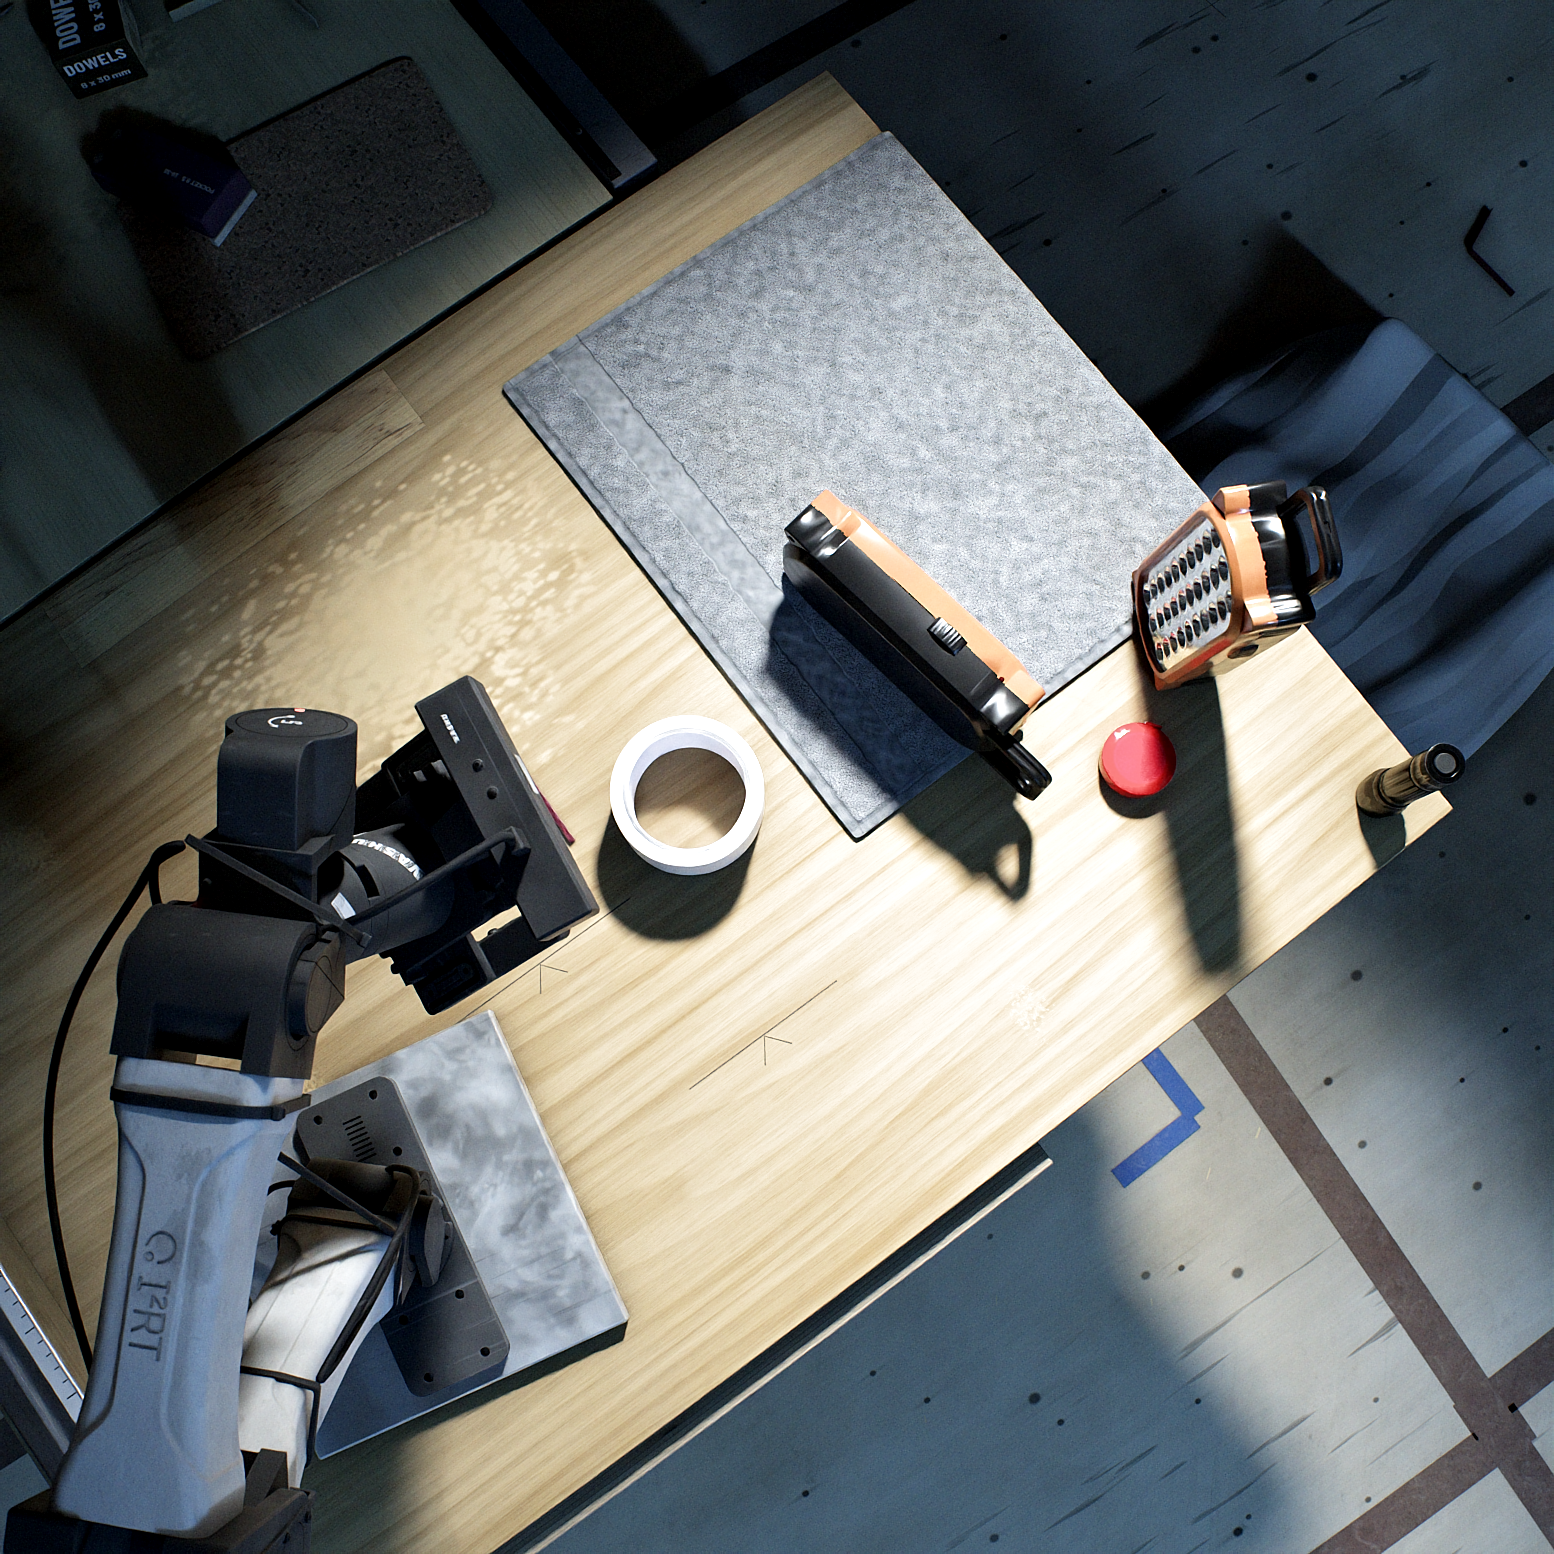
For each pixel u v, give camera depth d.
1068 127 1.959
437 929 0.768
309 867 0.651
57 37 1.124
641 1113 1.031
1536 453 1.699
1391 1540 1.650
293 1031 0.624
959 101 1.966
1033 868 1.061
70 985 1.045
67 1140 1.026
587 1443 0.992
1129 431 1.113
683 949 1.051
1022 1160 1.044
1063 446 1.112
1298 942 1.771
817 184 1.150
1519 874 1.785
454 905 0.760
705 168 1.156
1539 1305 1.696
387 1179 0.882
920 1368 1.687
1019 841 1.064
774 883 1.059
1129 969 1.048
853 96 1.967
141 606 1.094
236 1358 0.617
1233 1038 1.751
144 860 1.061
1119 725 1.079
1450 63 1.981
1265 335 1.907
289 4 1.184
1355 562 1.776
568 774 1.072
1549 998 1.759
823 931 1.053
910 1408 1.679
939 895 1.057
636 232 1.146
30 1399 0.957
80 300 1.138
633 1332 1.005
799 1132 1.029
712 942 1.052
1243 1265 1.706
